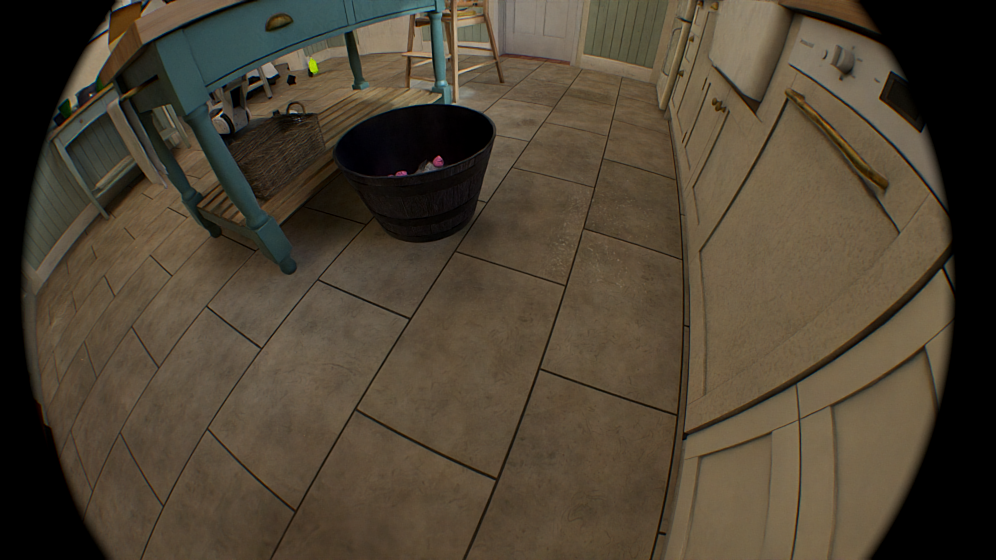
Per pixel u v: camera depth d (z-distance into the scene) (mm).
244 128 1565
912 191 137
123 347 792
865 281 212
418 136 1190
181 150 1969
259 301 937
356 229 1146
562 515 581
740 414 413
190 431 647
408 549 537
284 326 879
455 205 972
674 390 746
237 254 1084
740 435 391
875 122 185
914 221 137
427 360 817
